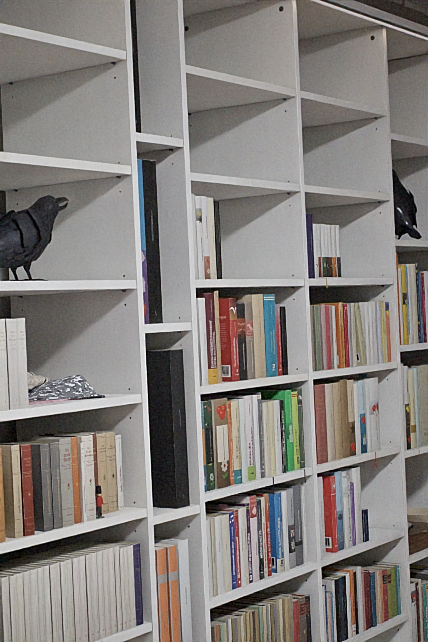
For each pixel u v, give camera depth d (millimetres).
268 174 3384
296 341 3349
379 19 3654
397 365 3746
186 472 2900
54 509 2532
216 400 3009
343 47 3818
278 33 3351
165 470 2884
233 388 3044
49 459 2524
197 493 2920
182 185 2917
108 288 2675
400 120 4278
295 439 3298
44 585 2503
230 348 3073
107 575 2655
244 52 3416
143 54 2971
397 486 3759
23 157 2477
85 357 2847
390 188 3743
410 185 4264
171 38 2922
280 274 3372
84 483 2605
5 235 2495
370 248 3786
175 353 2880
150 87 2962
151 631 2761
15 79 2917
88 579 2605
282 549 3228
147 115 2970
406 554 3752
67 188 2862
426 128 4223
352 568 3553
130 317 2767
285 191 3310
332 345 3472
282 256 3366
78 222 2846
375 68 3757
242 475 3094
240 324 3103
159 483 2895
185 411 2907
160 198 2955
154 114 2958
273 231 3380
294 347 3354
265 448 3175
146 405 2765
